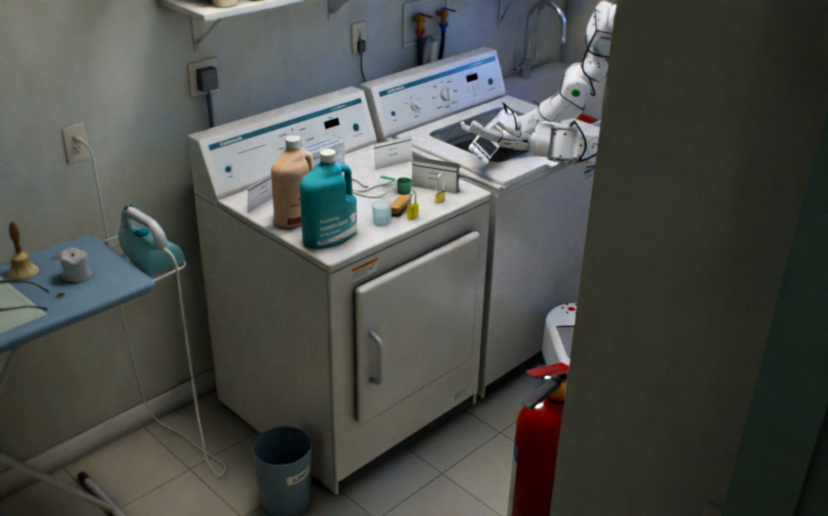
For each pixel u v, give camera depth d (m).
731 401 1.293
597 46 2.879
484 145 3.047
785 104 1.086
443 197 2.894
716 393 1.307
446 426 3.344
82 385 3.067
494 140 2.520
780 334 0.851
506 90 3.933
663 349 1.349
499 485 3.091
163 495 3.011
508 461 3.193
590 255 1.387
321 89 3.335
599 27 2.799
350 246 2.637
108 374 3.127
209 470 3.117
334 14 3.247
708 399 1.321
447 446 3.251
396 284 2.733
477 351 3.277
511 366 3.495
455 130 3.524
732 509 0.966
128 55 2.736
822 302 0.810
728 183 1.177
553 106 3.065
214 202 2.890
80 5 2.574
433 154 3.204
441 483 3.092
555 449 1.707
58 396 3.014
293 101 3.261
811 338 0.830
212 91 2.993
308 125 3.094
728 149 1.160
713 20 1.114
